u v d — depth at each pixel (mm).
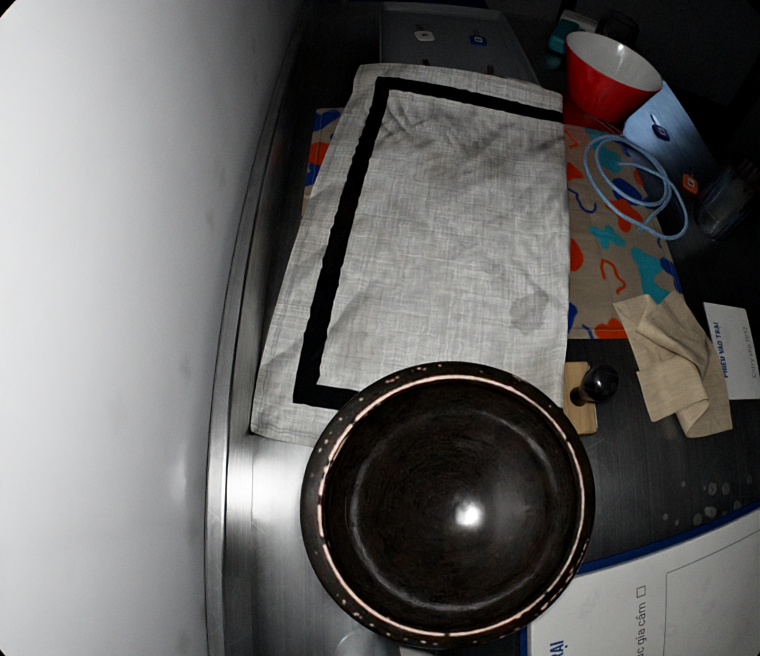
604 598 247
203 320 262
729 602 231
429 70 439
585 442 309
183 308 230
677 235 387
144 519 169
